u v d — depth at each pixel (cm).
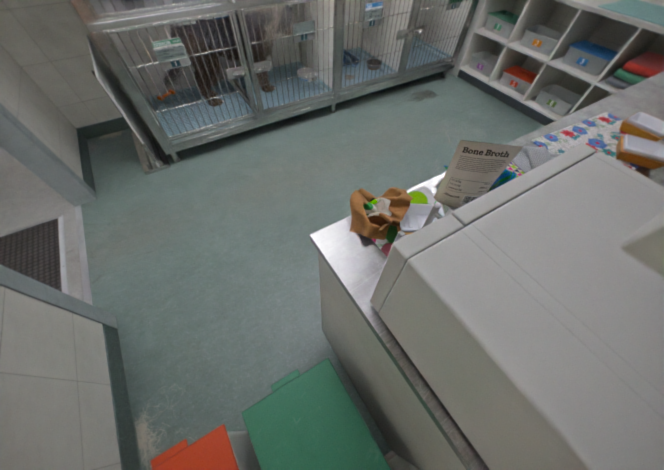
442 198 75.7
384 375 67.4
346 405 88.0
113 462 99.6
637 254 12.2
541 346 30.4
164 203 190.7
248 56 182.6
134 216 183.6
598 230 40.1
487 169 66.6
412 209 71.0
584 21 211.7
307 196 197.3
